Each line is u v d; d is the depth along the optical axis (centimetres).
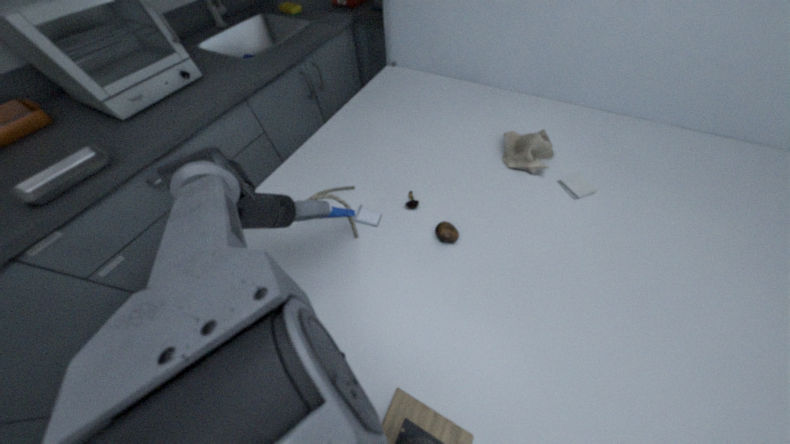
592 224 57.6
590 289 49.2
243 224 32.2
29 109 83.1
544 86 84.6
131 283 80.8
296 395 7.7
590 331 45.0
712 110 69.8
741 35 57.7
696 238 54.7
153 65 79.6
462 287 50.3
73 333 72.0
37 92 85.5
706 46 61.4
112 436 7.5
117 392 8.1
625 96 76.5
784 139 67.7
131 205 73.3
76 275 67.9
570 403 39.3
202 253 12.5
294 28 129.4
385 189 65.6
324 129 81.0
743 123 69.0
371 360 43.5
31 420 70.6
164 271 12.1
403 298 49.4
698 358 42.1
